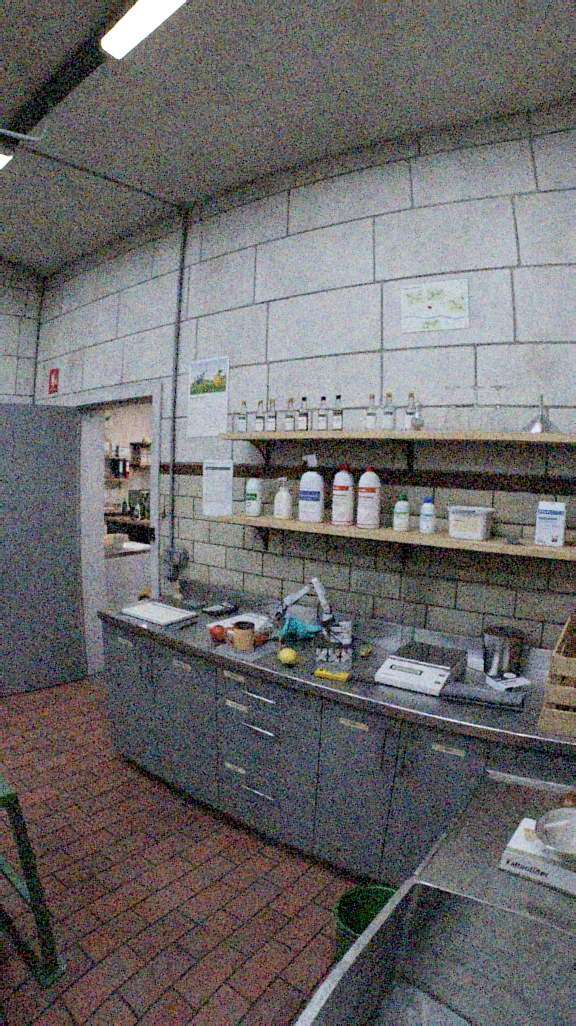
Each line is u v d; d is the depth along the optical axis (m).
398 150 1.988
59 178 2.423
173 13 1.285
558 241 1.641
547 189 1.630
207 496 2.773
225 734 2.022
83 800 2.165
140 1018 1.091
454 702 1.548
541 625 1.796
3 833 1.787
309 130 2.040
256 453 2.567
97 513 3.754
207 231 2.701
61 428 3.409
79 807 2.102
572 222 1.594
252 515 2.416
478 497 1.930
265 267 2.472
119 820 2.054
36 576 3.341
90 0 1.234
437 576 2.054
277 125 2.030
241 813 2.006
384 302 2.111
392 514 2.155
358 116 1.893
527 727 1.336
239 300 2.583
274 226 2.425
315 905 1.583
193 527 2.854
